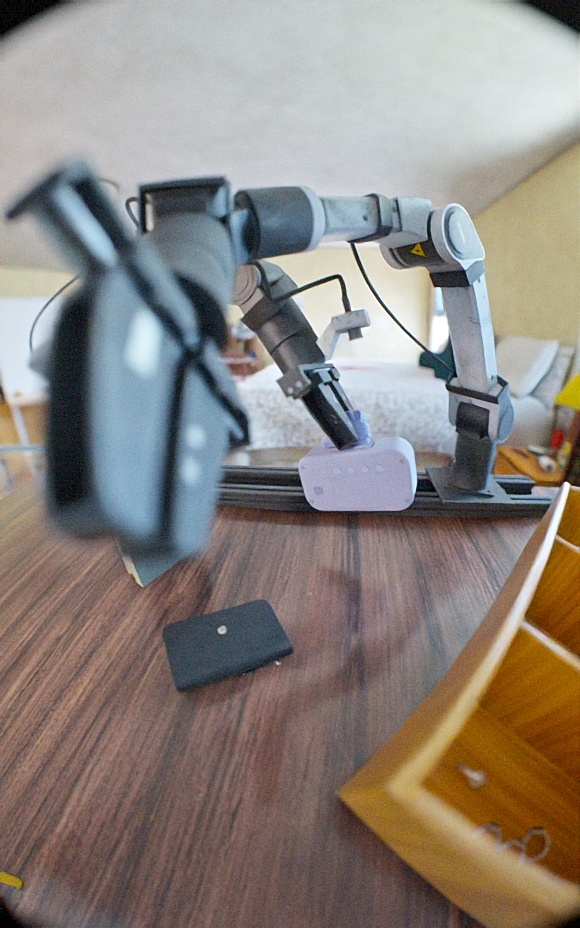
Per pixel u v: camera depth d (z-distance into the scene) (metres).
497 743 0.135
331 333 0.299
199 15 0.375
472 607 0.302
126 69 0.559
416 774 0.075
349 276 4.053
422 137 1.160
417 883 0.089
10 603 0.298
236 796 0.153
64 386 0.072
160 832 0.123
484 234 2.110
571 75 0.370
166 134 1.100
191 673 0.220
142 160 1.313
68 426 0.072
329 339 0.302
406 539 0.423
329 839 0.125
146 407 0.077
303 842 0.124
